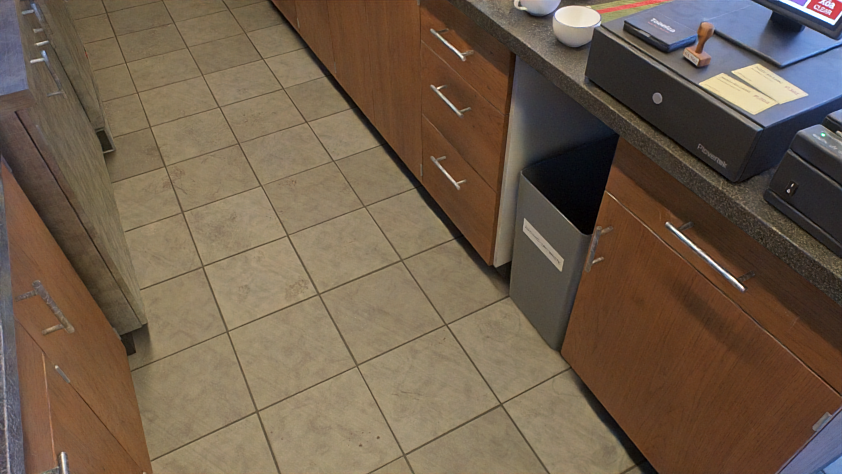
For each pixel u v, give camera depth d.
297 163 2.467
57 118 1.620
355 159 2.475
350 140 2.565
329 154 2.505
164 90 2.867
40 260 1.234
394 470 1.580
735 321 1.055
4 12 1.477
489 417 1.676
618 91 1.102
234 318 1.933
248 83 2.894
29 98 1.251
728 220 0.990
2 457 0.698
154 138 2.610
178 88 2.877
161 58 3.073
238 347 1.856
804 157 0.844
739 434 1.149
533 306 1.824
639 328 1.313
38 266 1.203
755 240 0.956
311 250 2.130
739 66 0.992
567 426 1.652
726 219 0.993
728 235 1.001
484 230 1.850
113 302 1.688
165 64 3.031
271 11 3.406
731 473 1.211
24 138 1.297
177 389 1.762
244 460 1.610
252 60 3.042
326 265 2.080
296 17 2.929
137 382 1.781
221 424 1.683
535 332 1.867
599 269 1.370
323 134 2.598
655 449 1.427
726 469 1.221
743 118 0.897
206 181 2.403
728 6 1.135
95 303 1.579
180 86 2.888
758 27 1.062
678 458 1.356
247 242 2.164
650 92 1.034
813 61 0.995
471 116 1.664
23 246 1.158
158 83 2.911
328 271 2.061
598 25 1.220
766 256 0.949
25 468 0.794
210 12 3.413
